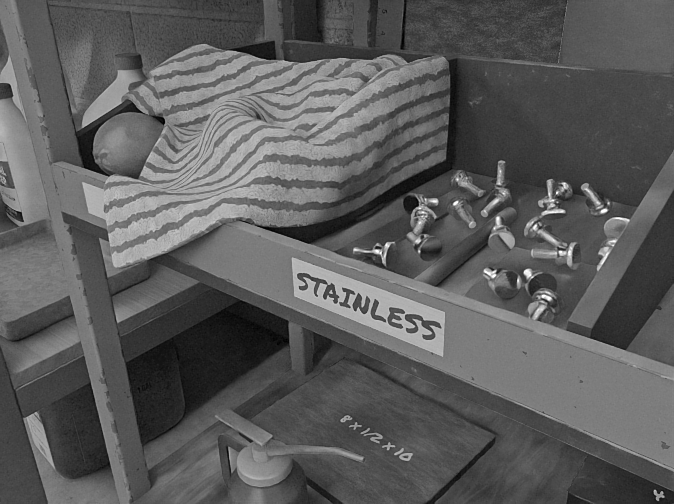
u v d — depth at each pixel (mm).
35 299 846
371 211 558
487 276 433
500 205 548
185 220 449
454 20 757
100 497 937
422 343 357
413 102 554
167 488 762
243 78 663
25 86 548
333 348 1007
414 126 564
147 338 833
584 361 296
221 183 482
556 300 383
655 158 529
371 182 524
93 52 1363
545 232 488
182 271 493
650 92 514
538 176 599
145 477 750
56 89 555
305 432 821
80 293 627
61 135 569
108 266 925
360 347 392
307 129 547
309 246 399
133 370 965
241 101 578
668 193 356
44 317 778
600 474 735
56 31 1425
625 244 334
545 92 567
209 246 458
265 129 472
